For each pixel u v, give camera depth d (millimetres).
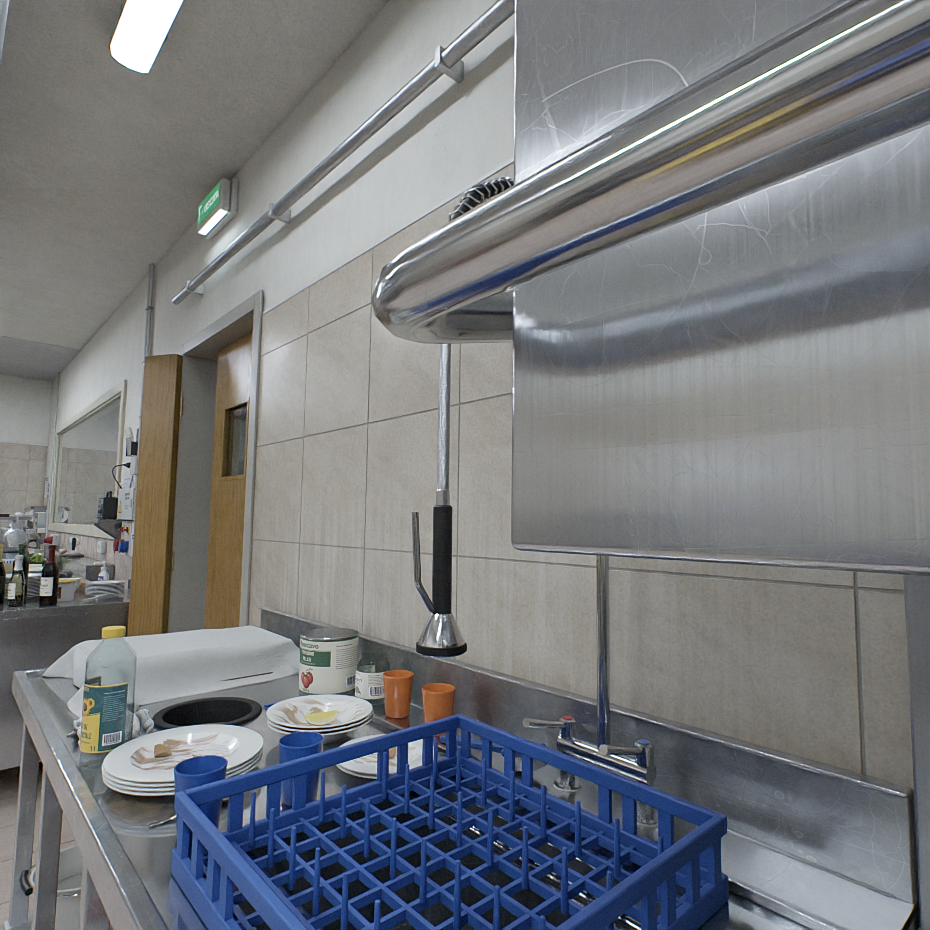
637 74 219
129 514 3401
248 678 1650
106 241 3459
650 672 1012
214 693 1532
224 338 2845
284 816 849
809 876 768
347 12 1875
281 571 2104
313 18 1899
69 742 1186
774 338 176
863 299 160
